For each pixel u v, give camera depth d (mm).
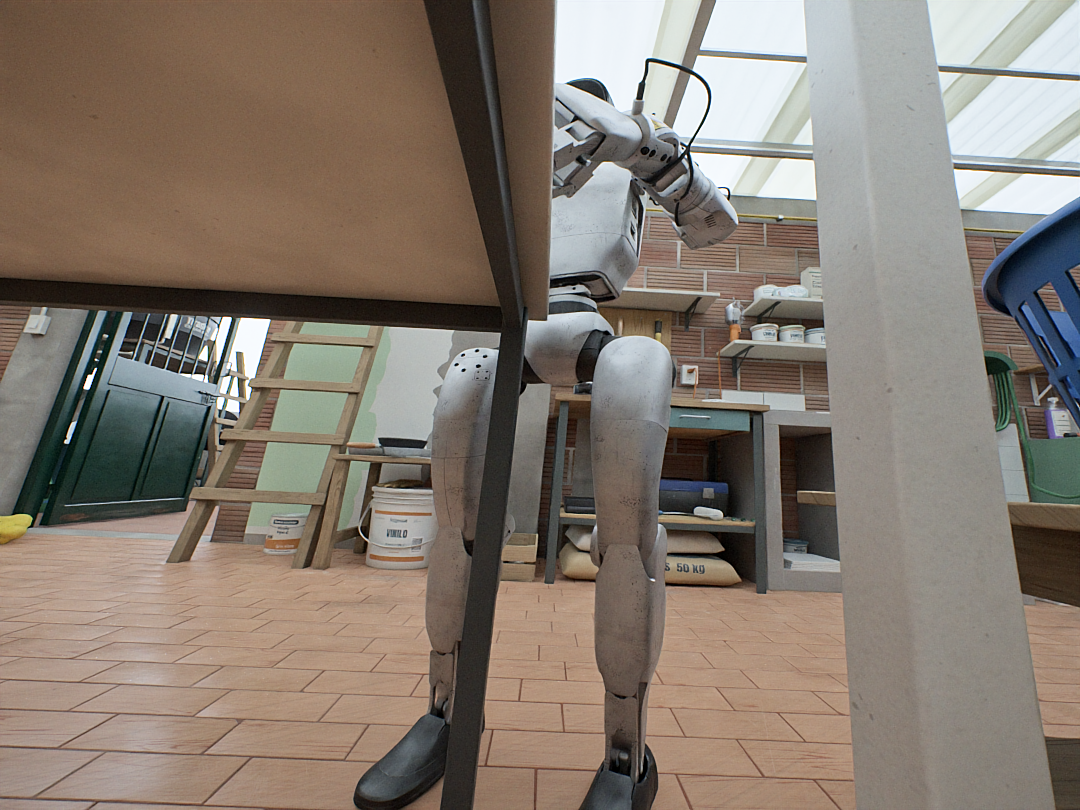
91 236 442
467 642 469
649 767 505
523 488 1971
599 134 362
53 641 845
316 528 1612
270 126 286
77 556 1554
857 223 251
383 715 649
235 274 515
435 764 521
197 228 417
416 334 2203
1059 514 258
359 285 528
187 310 556
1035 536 315
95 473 2319
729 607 1323
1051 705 790
